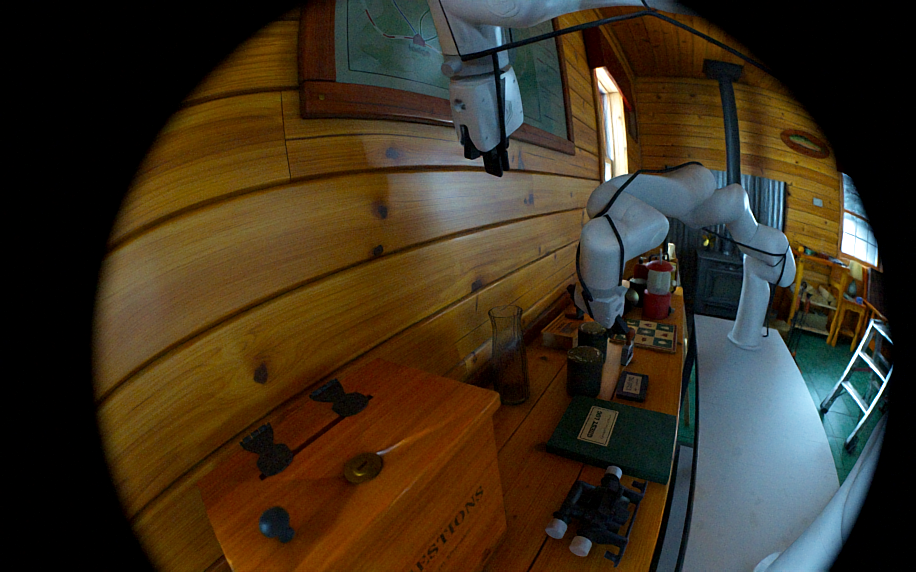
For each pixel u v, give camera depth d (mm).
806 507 297
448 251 549
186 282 208
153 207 151
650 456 452
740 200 477
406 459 210
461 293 607
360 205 373
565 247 1068
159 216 161
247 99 192
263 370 305
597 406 584
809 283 2204
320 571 131
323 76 240
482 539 324
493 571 342
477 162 560
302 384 354
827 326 2077
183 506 212
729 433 496
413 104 368
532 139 686
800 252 2002
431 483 221
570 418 565
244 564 125
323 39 210
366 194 376
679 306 1042
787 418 482
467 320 642
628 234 396
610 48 1080
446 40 216
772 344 752
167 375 202
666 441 474
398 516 194
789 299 2461
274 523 138
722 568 282
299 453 219
